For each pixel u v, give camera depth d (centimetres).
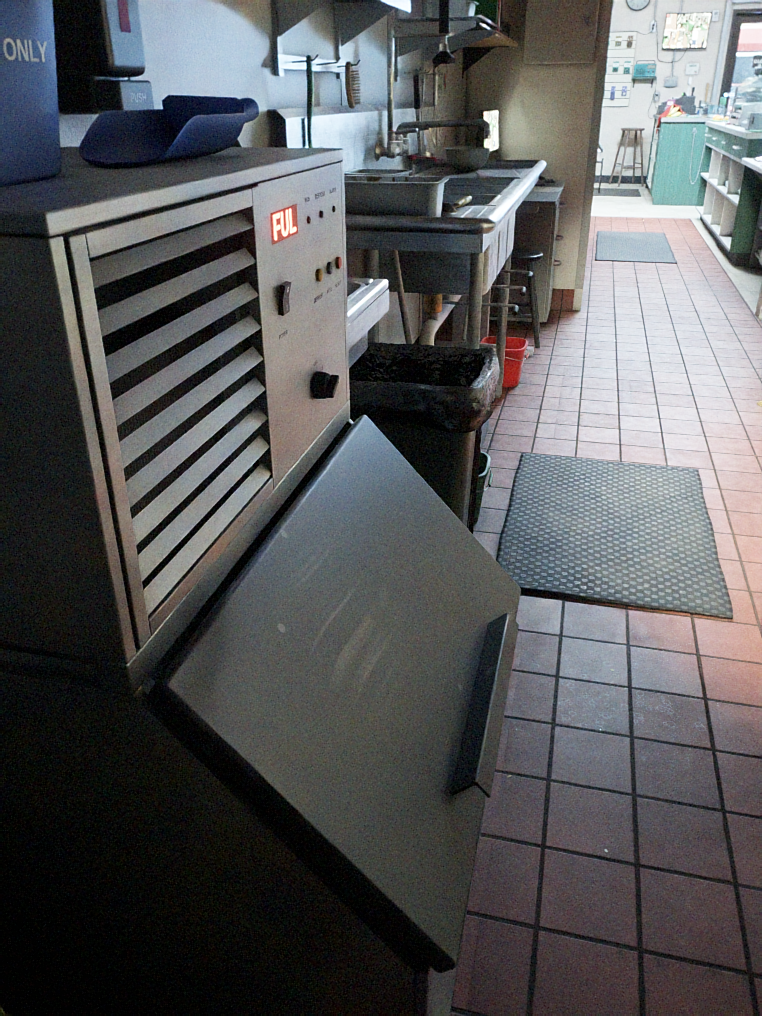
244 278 109.6
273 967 74.5
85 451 53.7
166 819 68.7
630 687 178.3
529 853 139.6
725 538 237.3
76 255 49.9
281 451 89.9
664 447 298.4
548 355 403.9
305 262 91.1
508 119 450.5
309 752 69.9
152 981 80.7
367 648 84.4
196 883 71.7
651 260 625.0
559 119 444.3
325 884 67.4
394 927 68.2
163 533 66.8
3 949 85.2
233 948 74.7
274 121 192.0
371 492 103.5
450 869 75.0
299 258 89.0
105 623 60.2
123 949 79.4
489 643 102.0
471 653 99.7
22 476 56.0
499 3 350.6
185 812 67.7
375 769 75.0
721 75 1072.0
